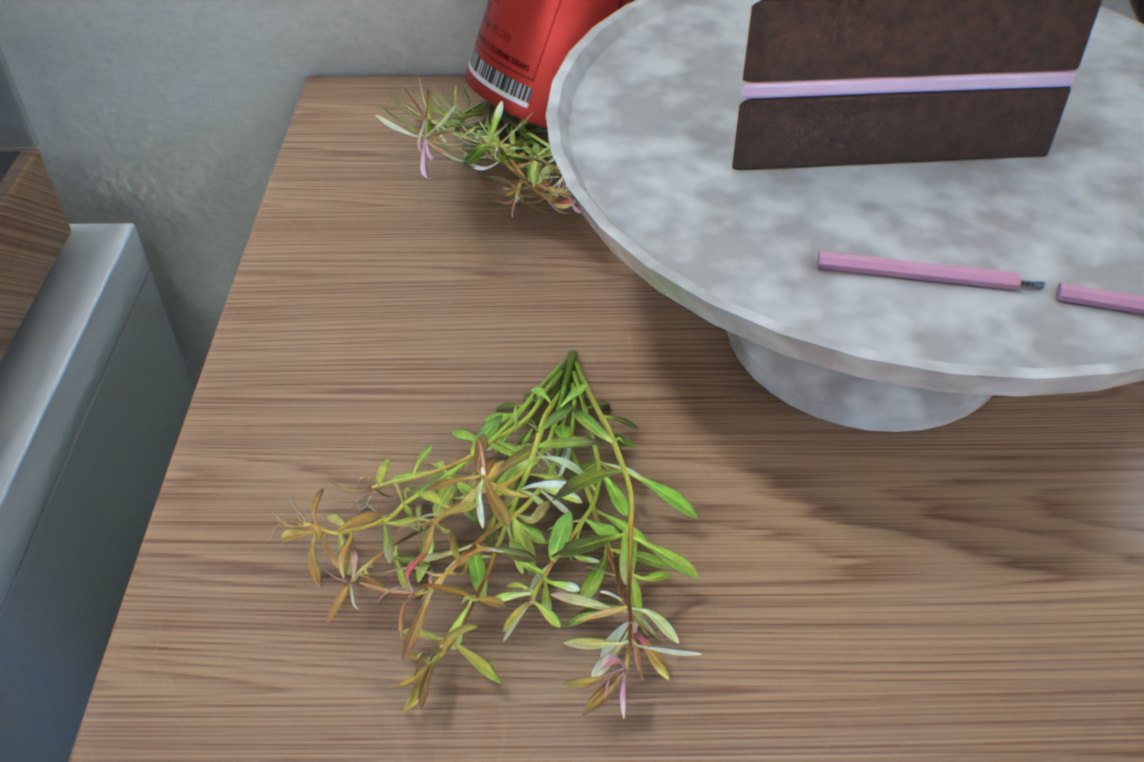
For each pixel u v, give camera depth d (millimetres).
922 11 322
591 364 434
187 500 384
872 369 291
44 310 581
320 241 493
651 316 455
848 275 319
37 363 551
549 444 370
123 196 667
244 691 329
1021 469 393
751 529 374
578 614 333
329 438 405
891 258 325
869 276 319
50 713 529
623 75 406
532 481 390
